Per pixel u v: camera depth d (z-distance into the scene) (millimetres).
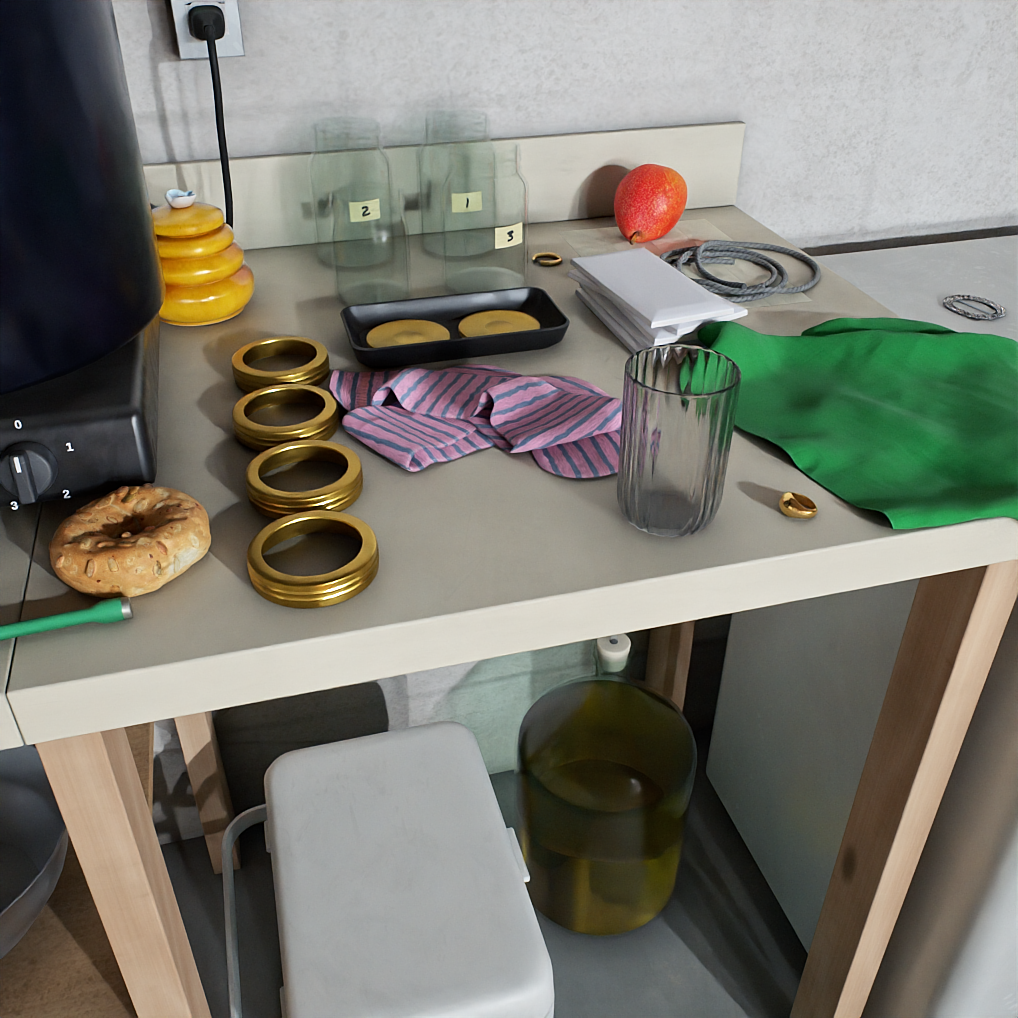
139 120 941
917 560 624
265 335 849
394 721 1460
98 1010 805
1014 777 849
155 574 555
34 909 810
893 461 669
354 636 537
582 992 1284
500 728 1528
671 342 797
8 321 573
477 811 1103
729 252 996
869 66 1103
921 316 953
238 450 692
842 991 1071
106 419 604
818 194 1172
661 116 1071
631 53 1027
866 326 805
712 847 1466
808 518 620
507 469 671
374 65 968
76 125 569
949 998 998
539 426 695
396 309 856
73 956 843
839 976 1072
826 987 1105
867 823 970
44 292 581
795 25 1056
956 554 630
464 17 966
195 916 1375
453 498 642
